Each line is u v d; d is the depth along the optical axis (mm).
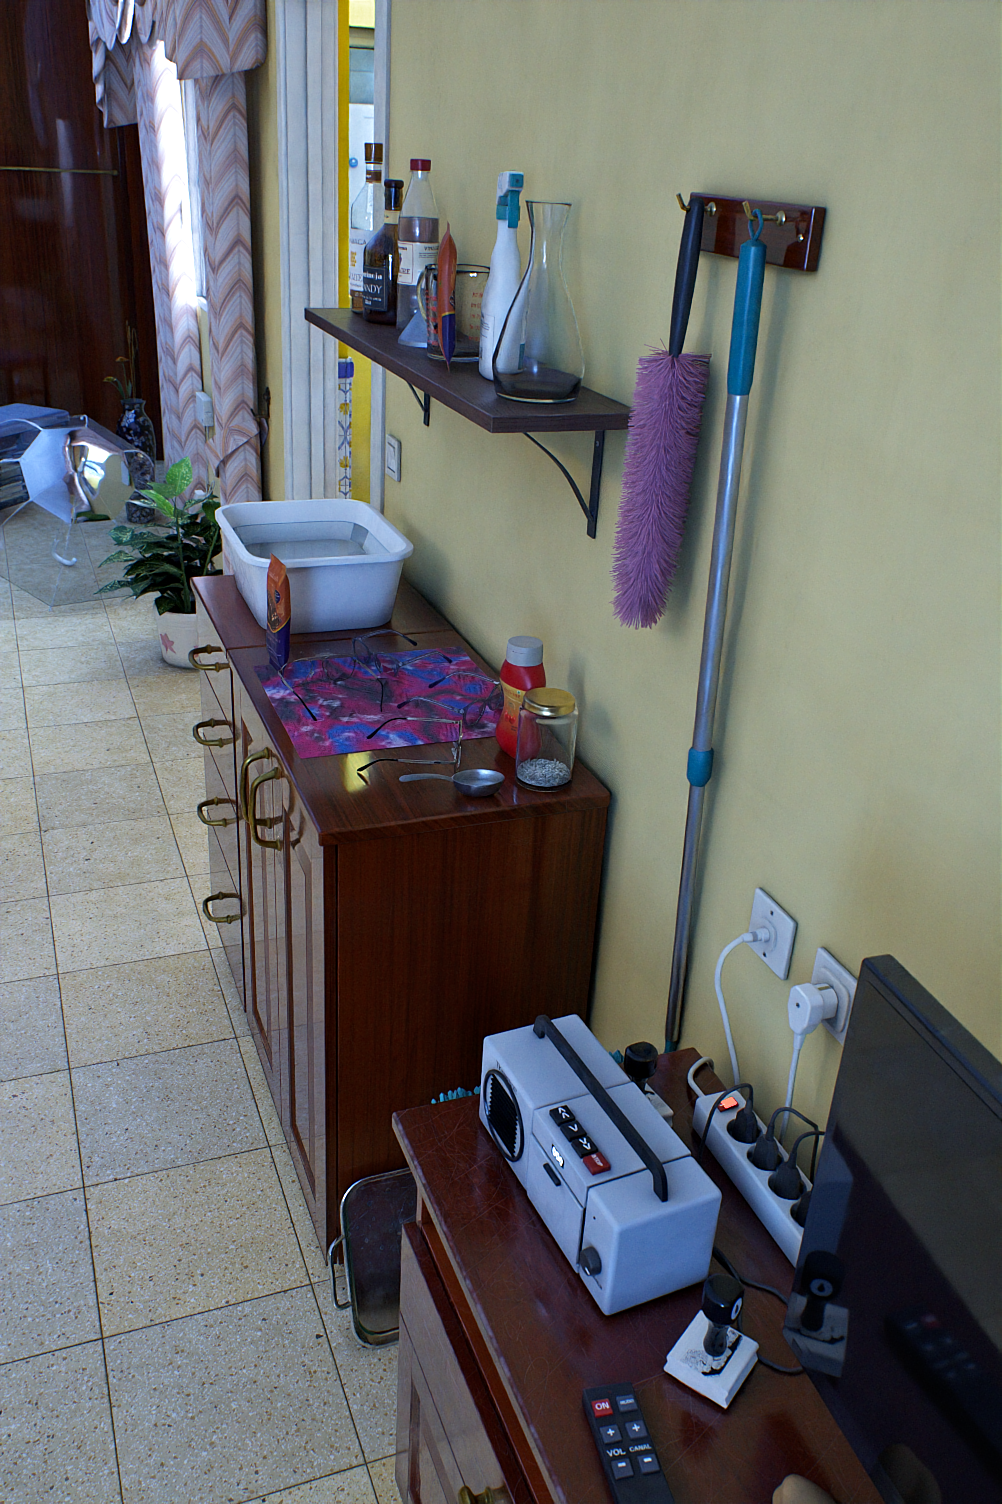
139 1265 2114
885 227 1170
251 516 2560
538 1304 1237
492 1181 1380
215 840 2735
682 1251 1227
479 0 1989
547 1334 1207
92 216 6438
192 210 4774
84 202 6399
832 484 1287
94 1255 2128
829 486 1292
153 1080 2521
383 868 1751
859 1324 1023
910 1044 922
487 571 2239
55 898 3085
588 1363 1181
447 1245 1306
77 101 6203
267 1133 2406
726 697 1527
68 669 4351
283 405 3573
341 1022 1839
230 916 2646
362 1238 1991
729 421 1363
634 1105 1321
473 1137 1438
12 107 6118
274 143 3376
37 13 5994
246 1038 2651
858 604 1269
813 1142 1457
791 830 1428
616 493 1738
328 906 1747
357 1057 1878
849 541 1272
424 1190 1369
